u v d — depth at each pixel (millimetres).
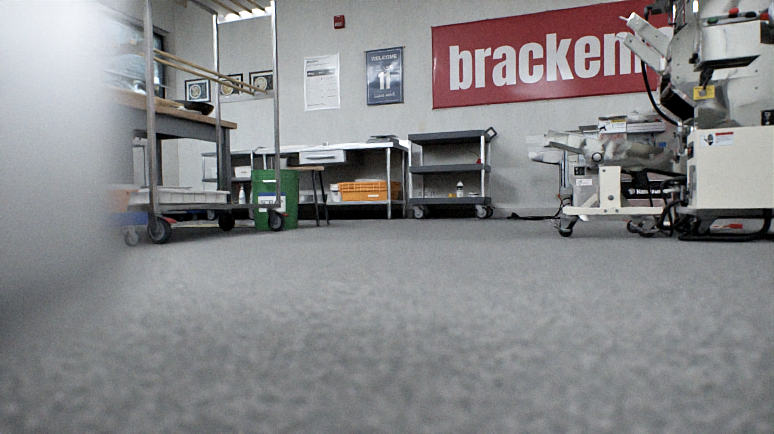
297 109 5954
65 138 54
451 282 1031
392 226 3595
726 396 415
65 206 54
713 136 1824
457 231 2839
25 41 50
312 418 386
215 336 634
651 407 395
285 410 402
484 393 430
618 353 536
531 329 642
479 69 5214
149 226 2256
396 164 5562
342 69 5744
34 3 51
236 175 5788
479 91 5221
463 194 5323
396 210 5576
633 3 4717
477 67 5220
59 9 54
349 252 1710
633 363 502
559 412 389
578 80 4898
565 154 4137
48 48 53
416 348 567
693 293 867
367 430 364
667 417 377
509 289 937
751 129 1779
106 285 59
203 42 6372
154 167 2217
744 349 542
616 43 4776
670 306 765
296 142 5972
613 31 4781
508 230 2851
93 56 58
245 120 6200
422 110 5444
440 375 477
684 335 602
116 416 396
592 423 369
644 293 874
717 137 1819
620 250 1622
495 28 5147
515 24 5078
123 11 63
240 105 6217
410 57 5470
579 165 3964
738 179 1799
